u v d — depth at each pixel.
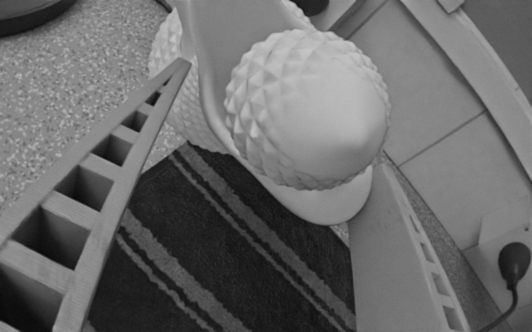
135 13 0.317
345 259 0.309
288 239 0.288
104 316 0.192
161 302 0.215
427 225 0.404
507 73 0.288
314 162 0.051
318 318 0.268
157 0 0.335
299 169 0.053
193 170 0.271
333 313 0.277
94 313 0.189
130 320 0.199
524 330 0.413
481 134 0.337
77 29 0.275
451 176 0.384
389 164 0.414
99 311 0.191
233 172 0.289
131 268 0.215
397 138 0.402
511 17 0.261
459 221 0.405
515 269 0.297
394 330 0.068
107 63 0.277
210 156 0.285
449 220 0.413
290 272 0.275
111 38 0.290
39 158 0.215
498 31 0.277
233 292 0.243
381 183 0.097
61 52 0.257
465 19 0.288
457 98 0.335
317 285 0.282
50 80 0.242
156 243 0.232
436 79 0.339
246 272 0.256
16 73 0.228
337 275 0.296
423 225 0.400
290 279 0.272
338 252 0.308
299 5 0.294
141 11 0.322
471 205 0.385
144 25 0.316
